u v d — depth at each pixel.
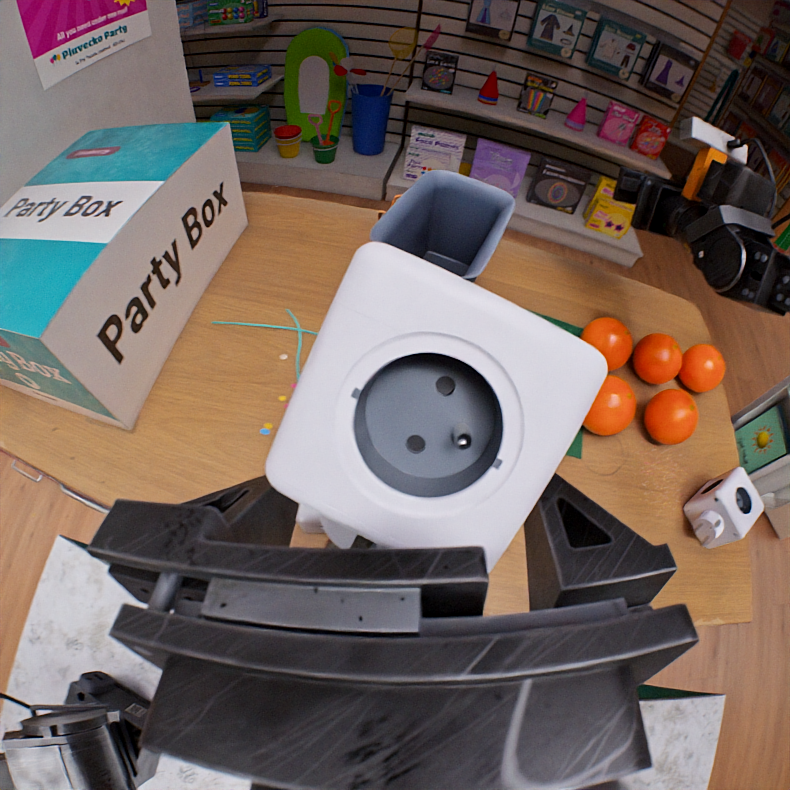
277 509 0.112
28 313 0.265
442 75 1.677
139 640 0.052
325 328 0.098
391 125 2.190
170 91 0.659
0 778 0.093
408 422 0.113
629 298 0.624
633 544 0.085
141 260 0.376
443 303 0.091
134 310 0.385
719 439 0.492
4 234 0.321
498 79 1.795
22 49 0.287
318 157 2.037
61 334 0.280
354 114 1.950
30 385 0.375
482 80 1.823
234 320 0.514
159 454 0.408
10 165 0.371
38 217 0.337
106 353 0.351
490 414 0.109
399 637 0.058
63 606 0.323
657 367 0.479
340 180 2.083
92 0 0.347
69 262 0.300
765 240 0.272
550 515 0.098
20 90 0.324
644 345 0.495
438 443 0.112
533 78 1.577
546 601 0.090
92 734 0.164
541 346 0.089
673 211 0.361
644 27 1.278
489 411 0.109
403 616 0.058
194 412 0.440
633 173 0.384
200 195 0.455
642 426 0.490
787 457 0.599
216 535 0.076
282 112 2.203
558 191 2.000
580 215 2.122
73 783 0.125
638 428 0.488
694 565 0.390
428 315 0.091
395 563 0.065
